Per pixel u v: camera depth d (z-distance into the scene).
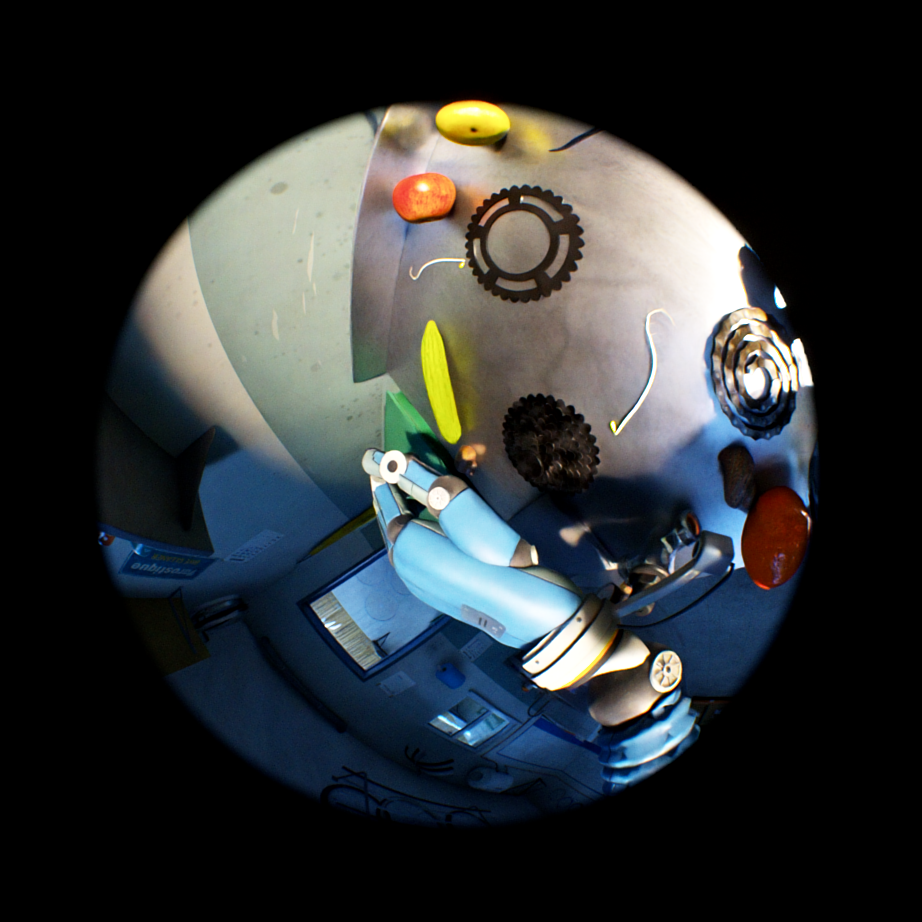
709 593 0.051
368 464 0.205
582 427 0.192
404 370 0.402
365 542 1.781
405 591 3.302
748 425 0.055
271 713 0.435
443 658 1.533
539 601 0.122
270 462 0.427
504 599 0.128
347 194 0.096
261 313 0.171
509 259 0.145
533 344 0.188
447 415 0.319
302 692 0.890
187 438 0.181
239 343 0.176
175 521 0.130
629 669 0.073
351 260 0.194
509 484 0.334
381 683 1.262
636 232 0.054
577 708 1.017
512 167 0.061
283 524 0.727
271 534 0.701
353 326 0.302
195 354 0.121
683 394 0.100
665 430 0.126
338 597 2.907
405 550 0.160
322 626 1.430
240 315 0.146
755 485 0.051
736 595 0.364
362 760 0.538
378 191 0.107
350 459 0.733
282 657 1.048
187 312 0.070
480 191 0.100
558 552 0.304
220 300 0.103
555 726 1.266
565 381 0.184
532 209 0.091
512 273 0.152
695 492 0.116
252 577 0.875
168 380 0.097
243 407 0.262
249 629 1.026
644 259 0.066
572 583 0.135
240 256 0.080
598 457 0.194
